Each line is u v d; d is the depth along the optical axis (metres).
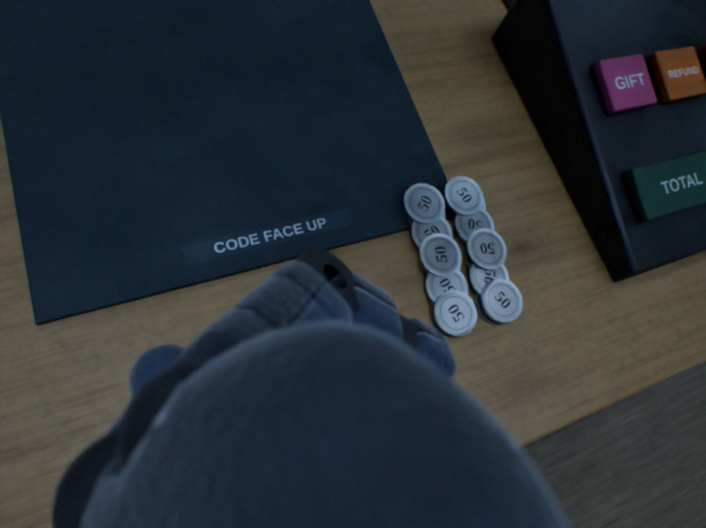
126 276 0.227
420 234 0.269
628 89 0.285
